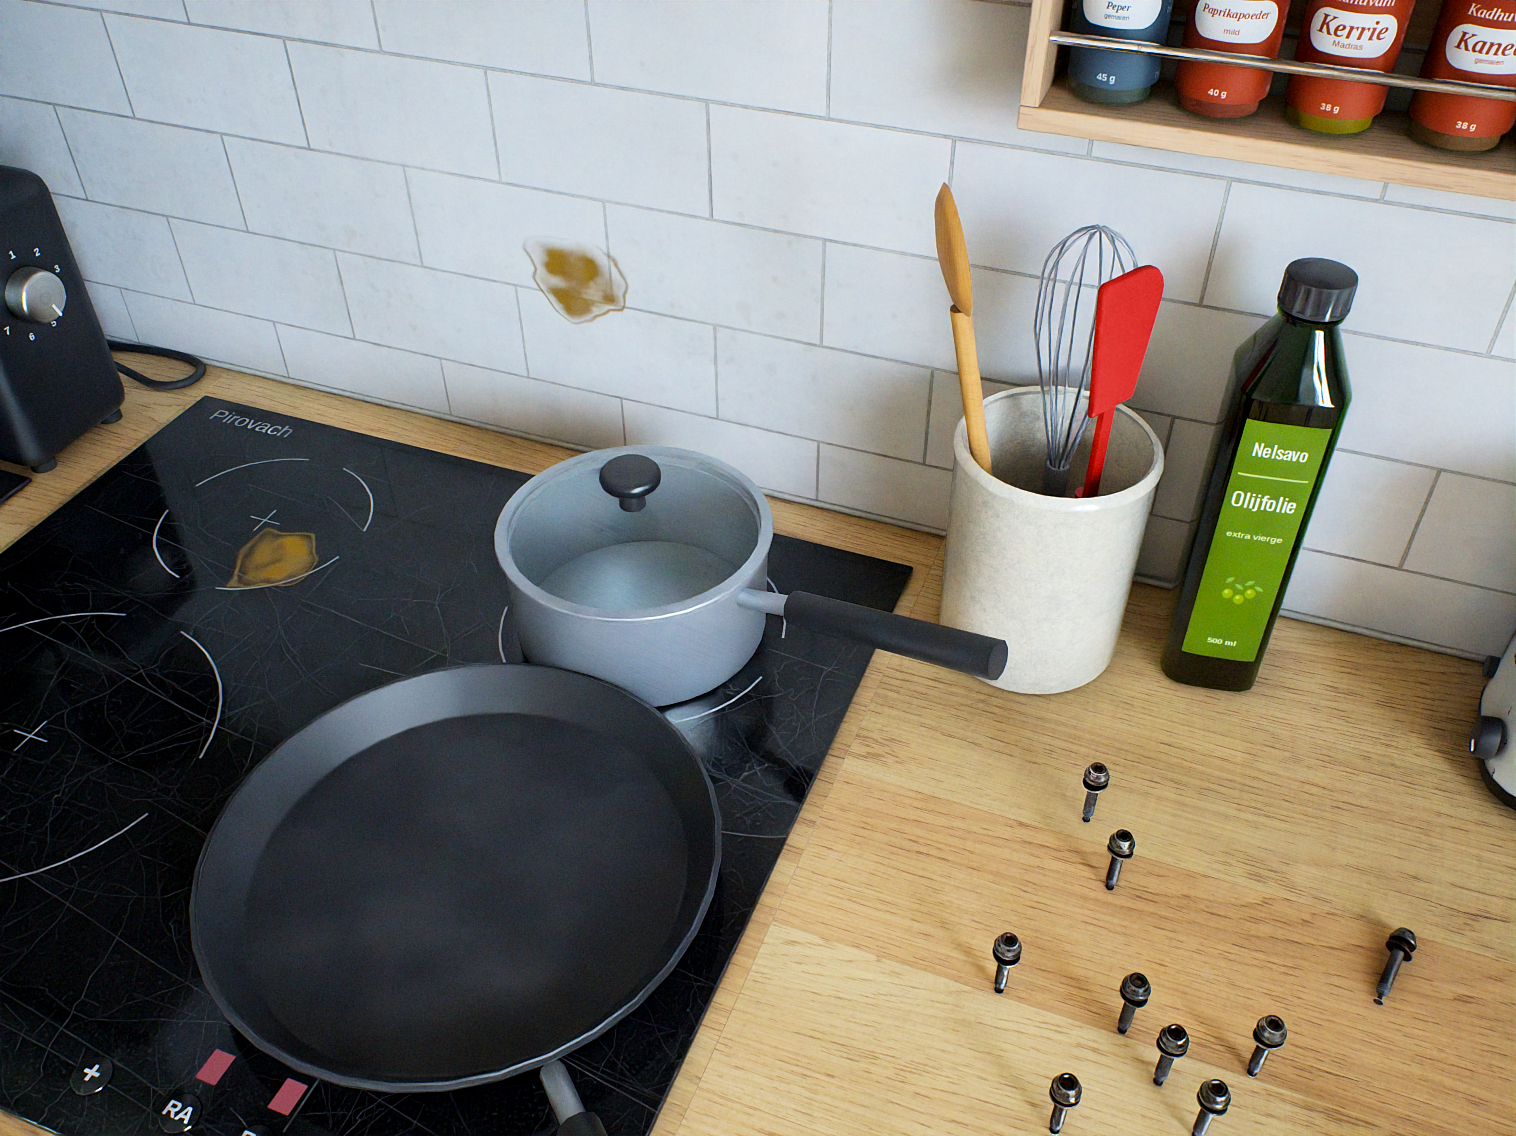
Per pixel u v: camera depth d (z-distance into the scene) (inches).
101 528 35.68
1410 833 28.17
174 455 38.24
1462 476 29.43
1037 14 24.26
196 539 35.32
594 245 34.13
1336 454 30.21
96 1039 24.28
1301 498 27.41
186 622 32.84
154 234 39.77
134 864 27.26
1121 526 28.09
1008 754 29.86
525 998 24.71
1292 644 32.60
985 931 26.31
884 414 34.11
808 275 32.36
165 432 39.13
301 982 24.96
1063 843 27.96
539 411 38.51
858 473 35.62
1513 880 27.26
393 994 24.77
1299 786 29.16
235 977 24.60
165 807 28.40
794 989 25.32
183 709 30.59
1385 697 31.23
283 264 38.59
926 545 35.50
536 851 27.28
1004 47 27.27
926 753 29.88
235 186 37.38
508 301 36.35
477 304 36.83
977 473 28.11
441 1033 24.16
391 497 36.74
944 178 29.52
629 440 37.92
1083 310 30.28
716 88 30.18
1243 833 28.17
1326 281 25.13
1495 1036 24.59
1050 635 29.77
